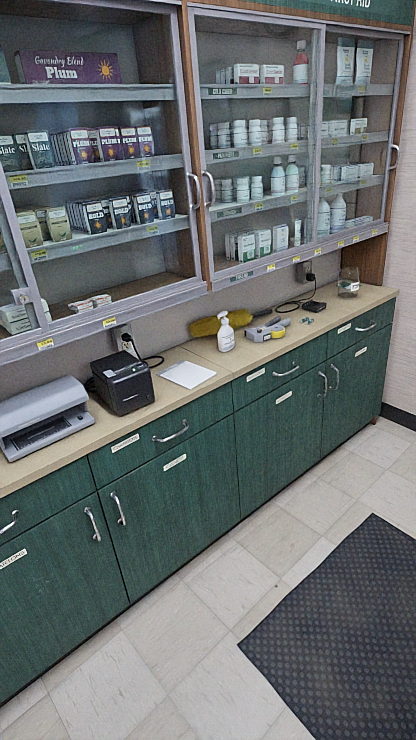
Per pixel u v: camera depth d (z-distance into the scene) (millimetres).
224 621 1639
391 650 1493
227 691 1431
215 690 1436
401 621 1577
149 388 1381
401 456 2370
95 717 1396
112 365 1382
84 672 1520
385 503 2085
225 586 1767
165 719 1375
